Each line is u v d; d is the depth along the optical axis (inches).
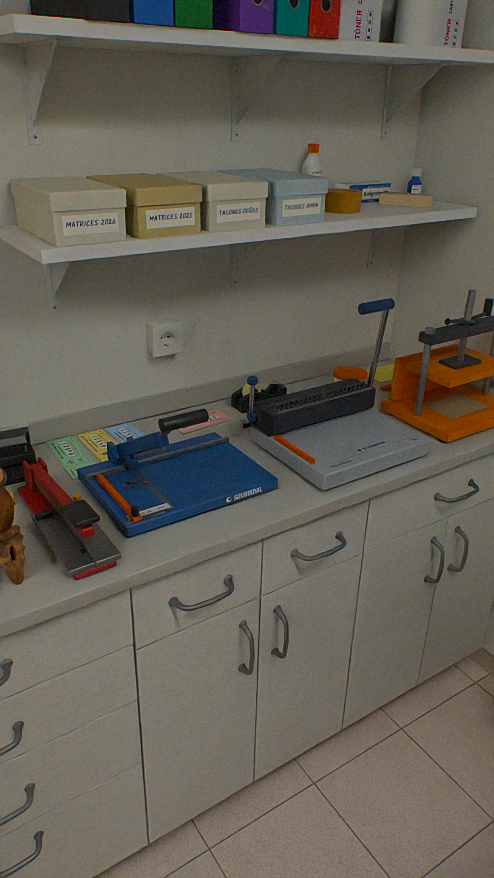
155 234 52.45
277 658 62.55
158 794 60.65
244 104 61.85
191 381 72.72
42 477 53.45
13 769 49.70
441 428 66.65
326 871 64.05
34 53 50.08
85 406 66.82
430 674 81.15
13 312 59.26
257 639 59.75
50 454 63.18
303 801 70.30
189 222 53.71
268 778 72.58
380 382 80.44
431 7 60.04
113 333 65.37
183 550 50.16
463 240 74.52
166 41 46.75
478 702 82.29
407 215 65.62
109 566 47.65
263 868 64.18
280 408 62.77
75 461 61.78
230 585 53.45
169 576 50.73
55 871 56.92
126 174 58.68
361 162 73.75
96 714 52.24
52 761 51.60
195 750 61.12
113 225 50.33
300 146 68.70
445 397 73.47
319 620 63.88
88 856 58.58
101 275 62.38
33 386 62.99
